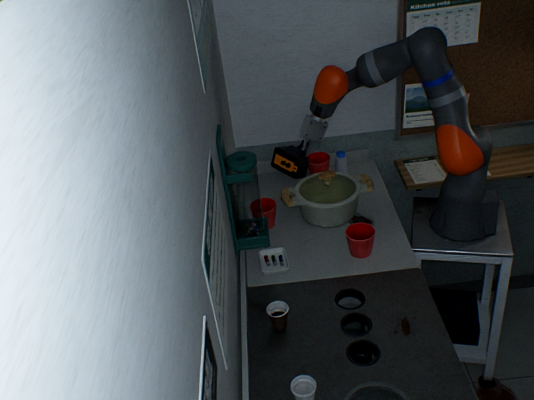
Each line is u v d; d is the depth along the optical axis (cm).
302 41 233.3
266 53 235.3
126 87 66.0
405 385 158.4
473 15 229.3
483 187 222.7
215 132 169.5
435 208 236.2
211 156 144.1
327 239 216.7
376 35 233.5
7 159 34.2
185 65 119.9
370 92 247.2
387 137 259.8
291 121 253.0
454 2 226.0
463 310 263.0
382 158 265.8
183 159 102.1
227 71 238.8
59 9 46.4
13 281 33.1
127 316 55.4
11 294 32.7
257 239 188.0
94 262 47.6
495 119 255.7
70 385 39.6
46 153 40.2
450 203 225.3
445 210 228.3
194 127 122.6
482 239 227.9
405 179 251.1
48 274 38.1
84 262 45.2
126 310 55.3
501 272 224.1
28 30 39.6
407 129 256.3
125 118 63.8
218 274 129.8
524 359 275.3
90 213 48.1
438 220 232.5
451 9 227.5
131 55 70.5
